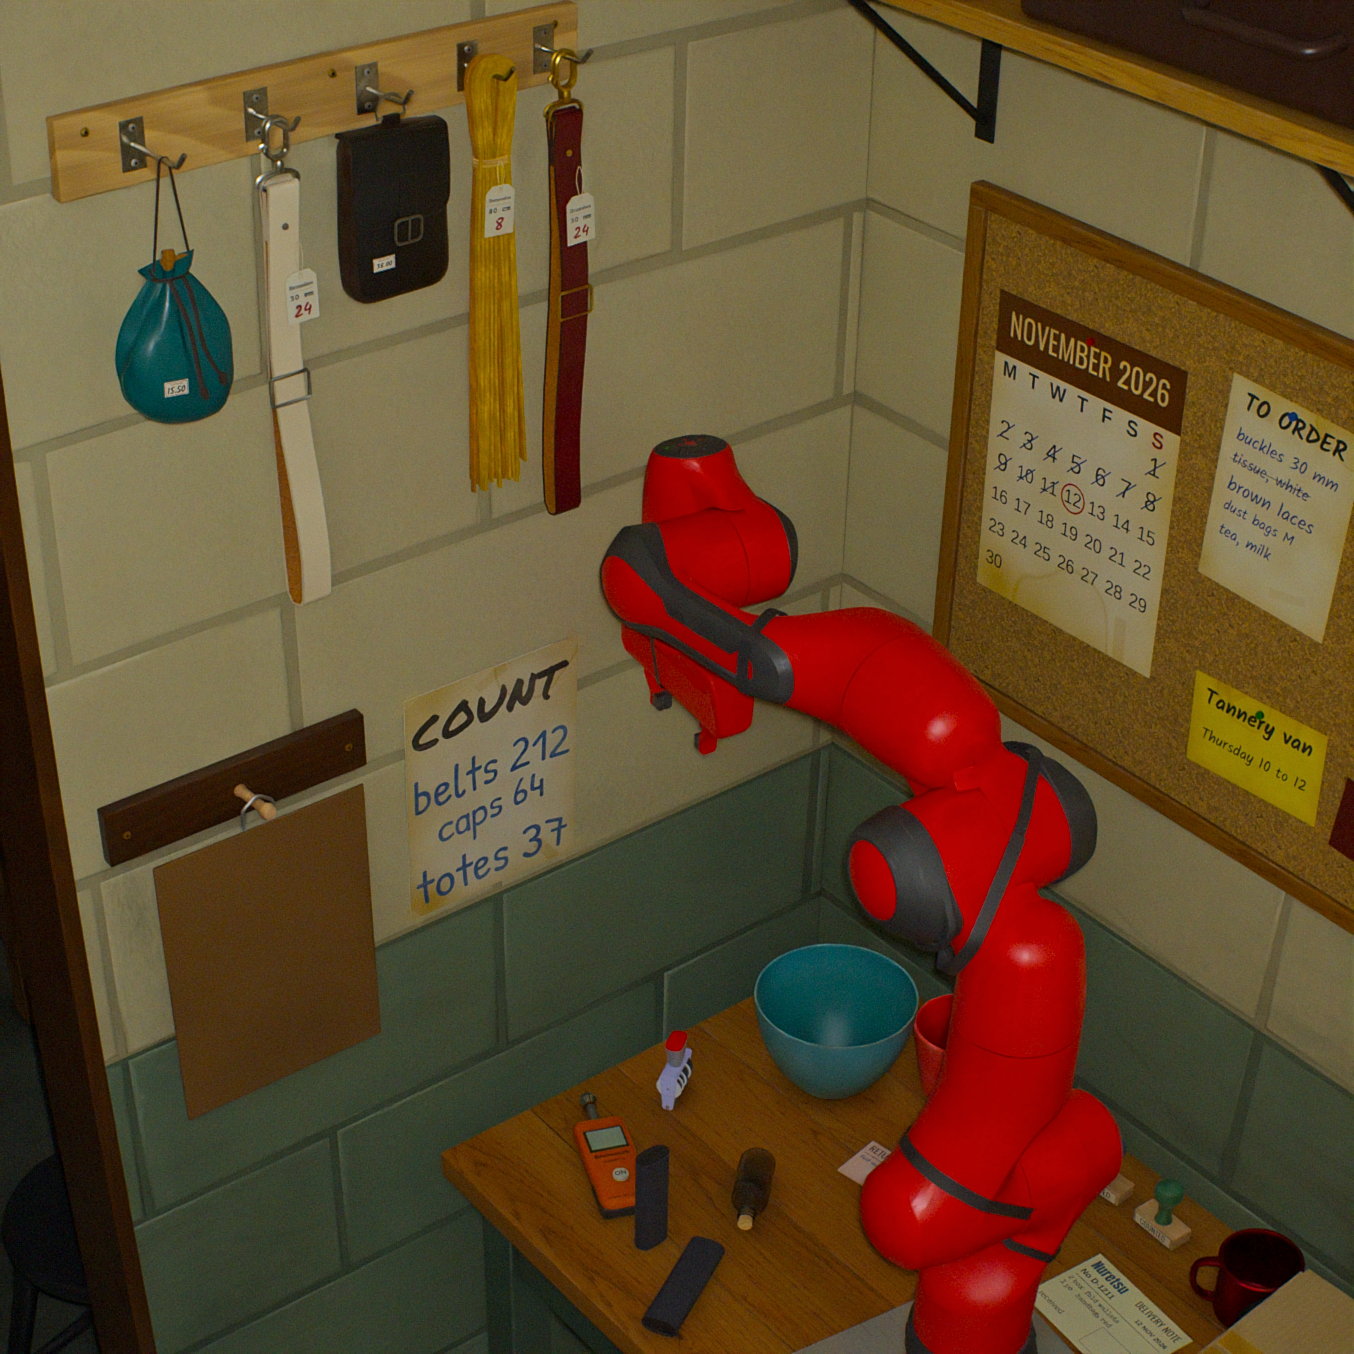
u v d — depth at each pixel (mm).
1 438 1880
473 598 2312
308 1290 2626
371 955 2366
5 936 3919
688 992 2817
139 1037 2287
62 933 2154
